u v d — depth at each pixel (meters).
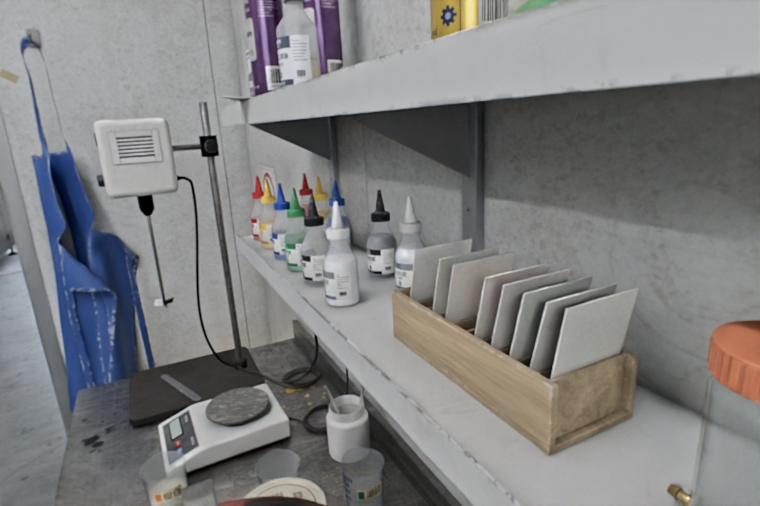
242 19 1.537
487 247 0.599
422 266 0.491
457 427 0.373
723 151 0.338
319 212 0.947
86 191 1.589
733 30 0.145
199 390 1.210
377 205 0.712
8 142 1.466
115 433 1.088
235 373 1.286
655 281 0.402
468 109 0.566
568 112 0.454
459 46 0.264
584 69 0.195
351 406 1.012
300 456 0.981
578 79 0.198
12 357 3.456
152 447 1.033
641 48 0.172
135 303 1.653
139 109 1.607
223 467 0.961
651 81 0.171
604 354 0.352
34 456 2.354
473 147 0.572
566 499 0.297
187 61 1.640
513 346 0.366
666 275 0.392
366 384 0.484
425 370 0.460
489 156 0.567
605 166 0.427
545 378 0.332
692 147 0.357
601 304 0.325
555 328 0.342
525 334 0.366
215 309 1.867
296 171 1.277
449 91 0.279
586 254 0.462
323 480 0.911
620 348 0.359
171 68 1.623
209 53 1.672
